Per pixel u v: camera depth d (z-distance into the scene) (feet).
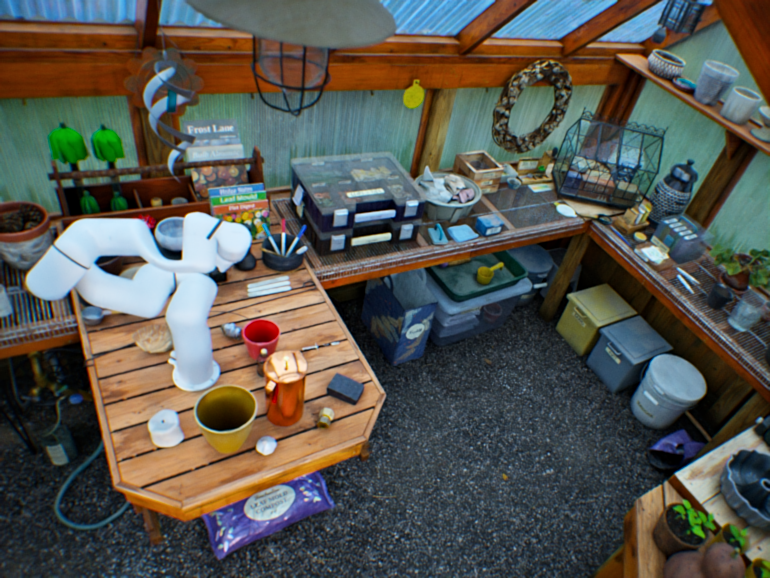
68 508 6.774
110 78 5.788
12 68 5.308
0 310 5.374
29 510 6.667
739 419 8.118
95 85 5.761
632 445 9.504
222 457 4.897
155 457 4.761
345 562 7.050
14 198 6.296
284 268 6.668
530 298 11.388
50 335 5.566
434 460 8.415
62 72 5.536
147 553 6.618
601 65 9.444
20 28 5.215
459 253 8.161
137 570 6.470
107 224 4.264
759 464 6.062
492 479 8.386
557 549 7.828
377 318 9.568
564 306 11.793
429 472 8.247
